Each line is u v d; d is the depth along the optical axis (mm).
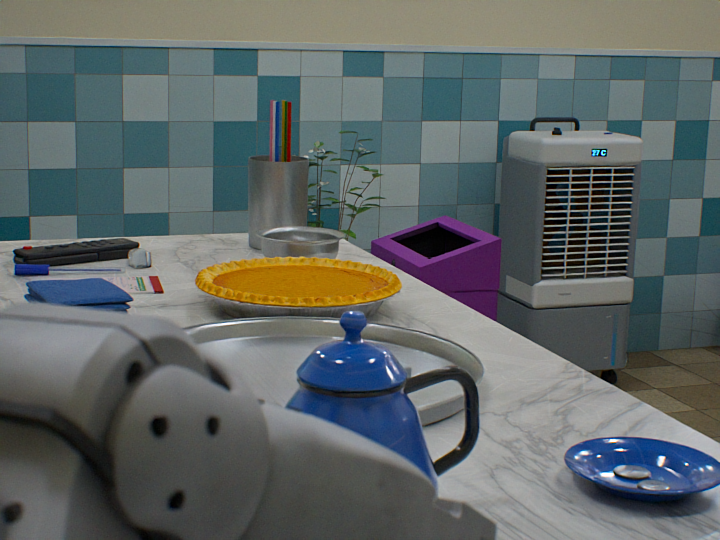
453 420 1080
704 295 4945
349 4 4210
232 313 1410
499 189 4541
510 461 984
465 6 4356
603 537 845
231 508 294
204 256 1765
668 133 4741
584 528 859
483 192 4521
